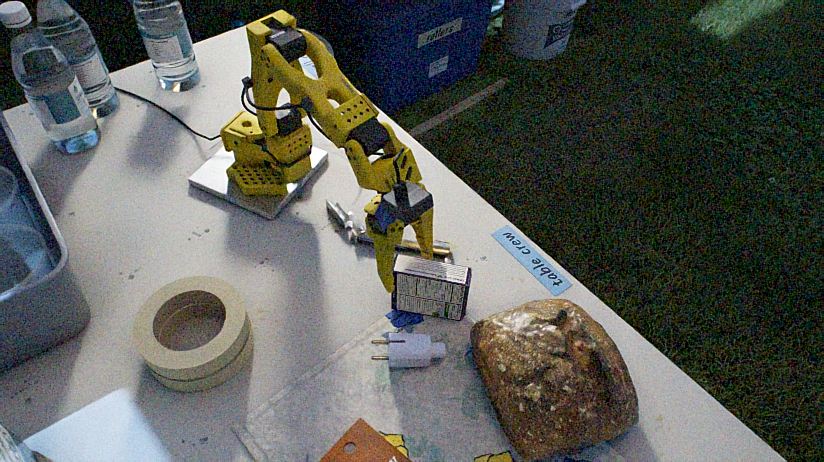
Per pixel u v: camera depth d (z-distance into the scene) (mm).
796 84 2253
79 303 669
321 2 1845
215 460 606
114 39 2244
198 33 1500
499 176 1933
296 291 739
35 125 916
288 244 785
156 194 834
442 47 2047
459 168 1944
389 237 638
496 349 624
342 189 851
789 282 1650
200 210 818
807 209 1835
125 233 788
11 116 927
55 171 855
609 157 2008
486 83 2244
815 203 1871
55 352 676
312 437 622
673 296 1654
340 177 866
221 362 639
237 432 623
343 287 745
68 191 832
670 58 2375
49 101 804
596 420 579
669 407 658
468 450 618
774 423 1415
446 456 614
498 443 624
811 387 1433
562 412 575
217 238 788
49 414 631
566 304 661
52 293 620
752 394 1447
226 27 2390
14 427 621
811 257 1725
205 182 835
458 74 2215
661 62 2302
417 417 639
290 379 665
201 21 2360
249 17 2402
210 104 961
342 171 874
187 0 1430
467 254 784
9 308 598
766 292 1677
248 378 664
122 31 2305
